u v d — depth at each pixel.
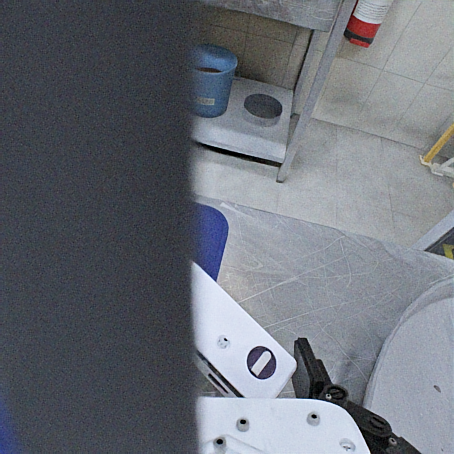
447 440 0.213
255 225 0.295
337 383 0.226
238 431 0.098
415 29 1.319
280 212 1.406
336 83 1.623
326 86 1.650
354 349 0.242
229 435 0.097
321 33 1.425
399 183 1.623
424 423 0.216
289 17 0.901
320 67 1.005
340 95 1.675
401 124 1.726
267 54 1.576
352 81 1.591
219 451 0.090
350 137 1.781
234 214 0.299
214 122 1.446
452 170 1.702
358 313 0.259
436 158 1.805
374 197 1.538
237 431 0.098
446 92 1.507
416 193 1.601
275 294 0.259
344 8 0.838
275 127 1.485
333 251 0.290
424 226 1.479
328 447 0.092
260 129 1.462
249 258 0.274
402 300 0.271
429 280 0.287
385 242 0.305
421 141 1.782
